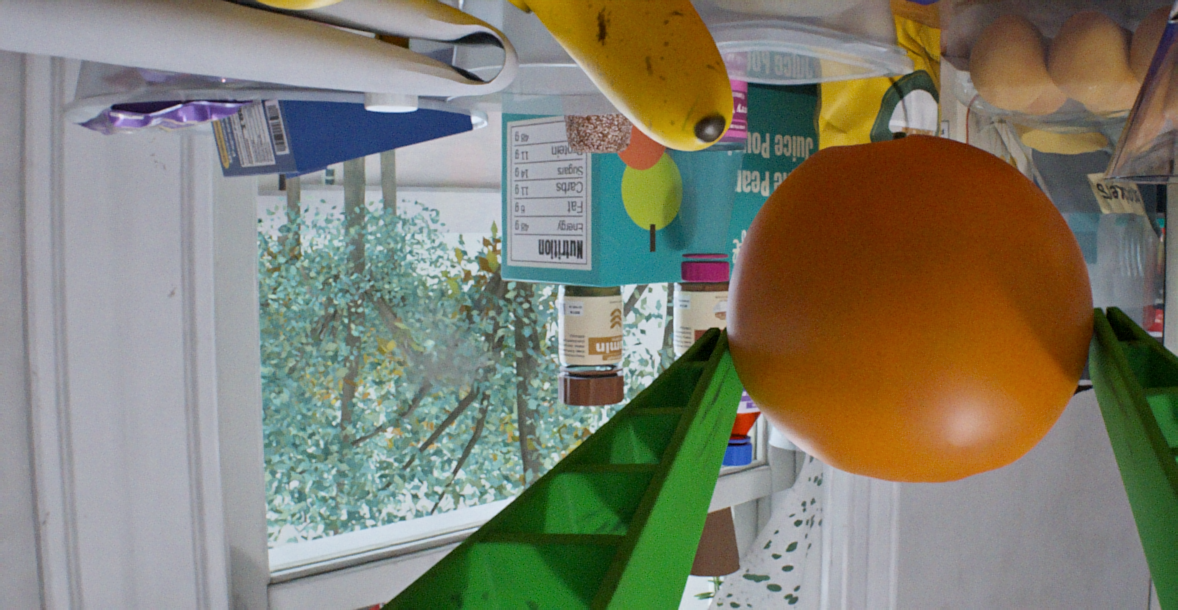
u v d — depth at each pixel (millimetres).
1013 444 132
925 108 739
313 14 311
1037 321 127
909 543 1397
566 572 106
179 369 683
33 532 630
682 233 745
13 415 621
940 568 1461
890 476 139
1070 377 133
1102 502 1899
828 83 706
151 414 671
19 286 624
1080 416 1802
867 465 136
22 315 625
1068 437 1768
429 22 308
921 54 731
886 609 1326
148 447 669
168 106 502
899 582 1383
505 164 766
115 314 655
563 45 291
